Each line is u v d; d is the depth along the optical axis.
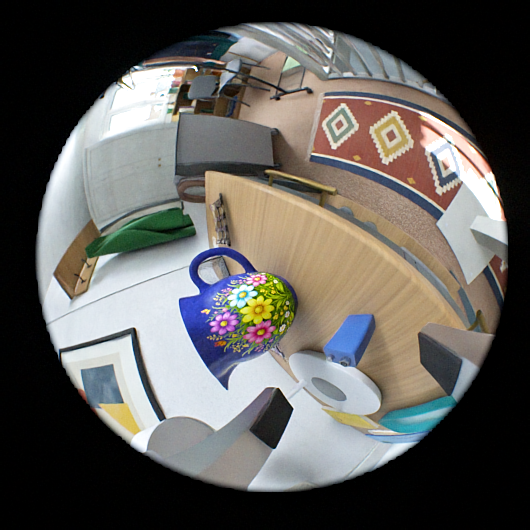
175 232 0.627
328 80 0.310
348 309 0.104
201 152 0.609
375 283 0.080
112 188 0.596
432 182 0.263
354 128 0.463
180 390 0.179
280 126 0.847
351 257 0.092
